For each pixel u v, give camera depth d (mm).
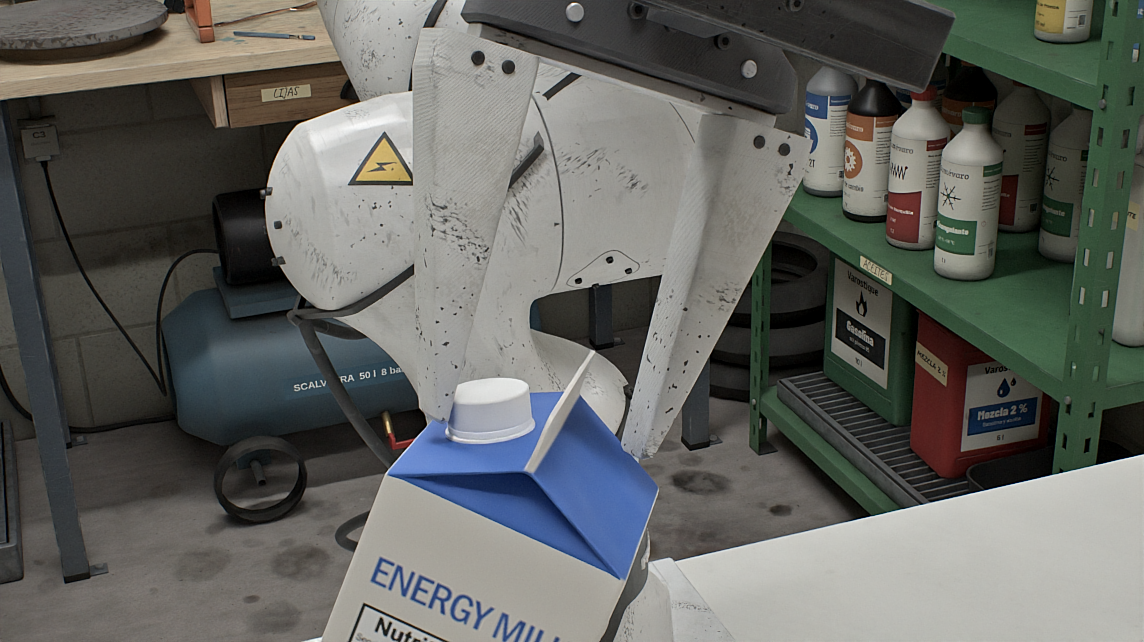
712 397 3029
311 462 2836
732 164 510
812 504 2641
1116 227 1781
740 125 509
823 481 2712
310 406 2628
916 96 2242
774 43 436
